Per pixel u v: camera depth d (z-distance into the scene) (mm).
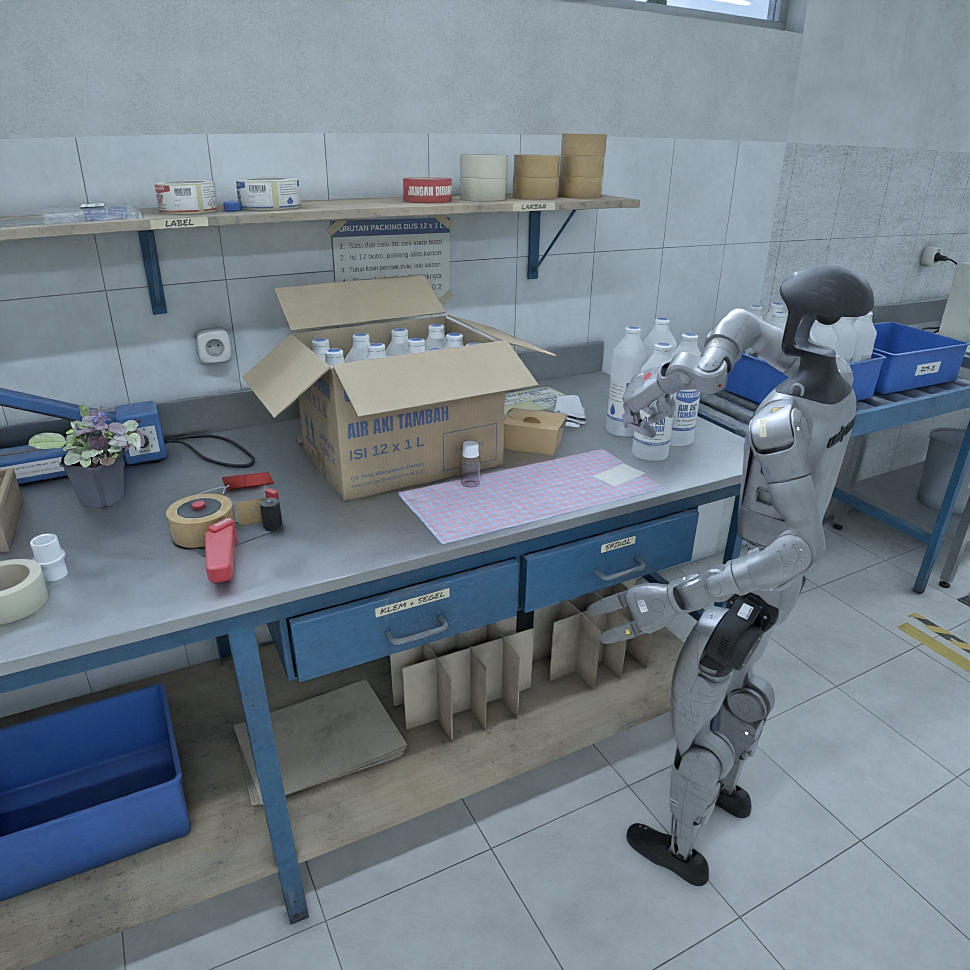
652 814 1719
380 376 1246
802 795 1767
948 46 2277
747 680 1567
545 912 1493
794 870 1578
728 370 1233
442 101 1617
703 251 2152
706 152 2008
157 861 1369
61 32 1246
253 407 1694
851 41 2083
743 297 2307
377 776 1574
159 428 1487
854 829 1674
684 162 1988
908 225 2546
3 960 1179
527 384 1321
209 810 1482
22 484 1419
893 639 2329
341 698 1772
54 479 1441
